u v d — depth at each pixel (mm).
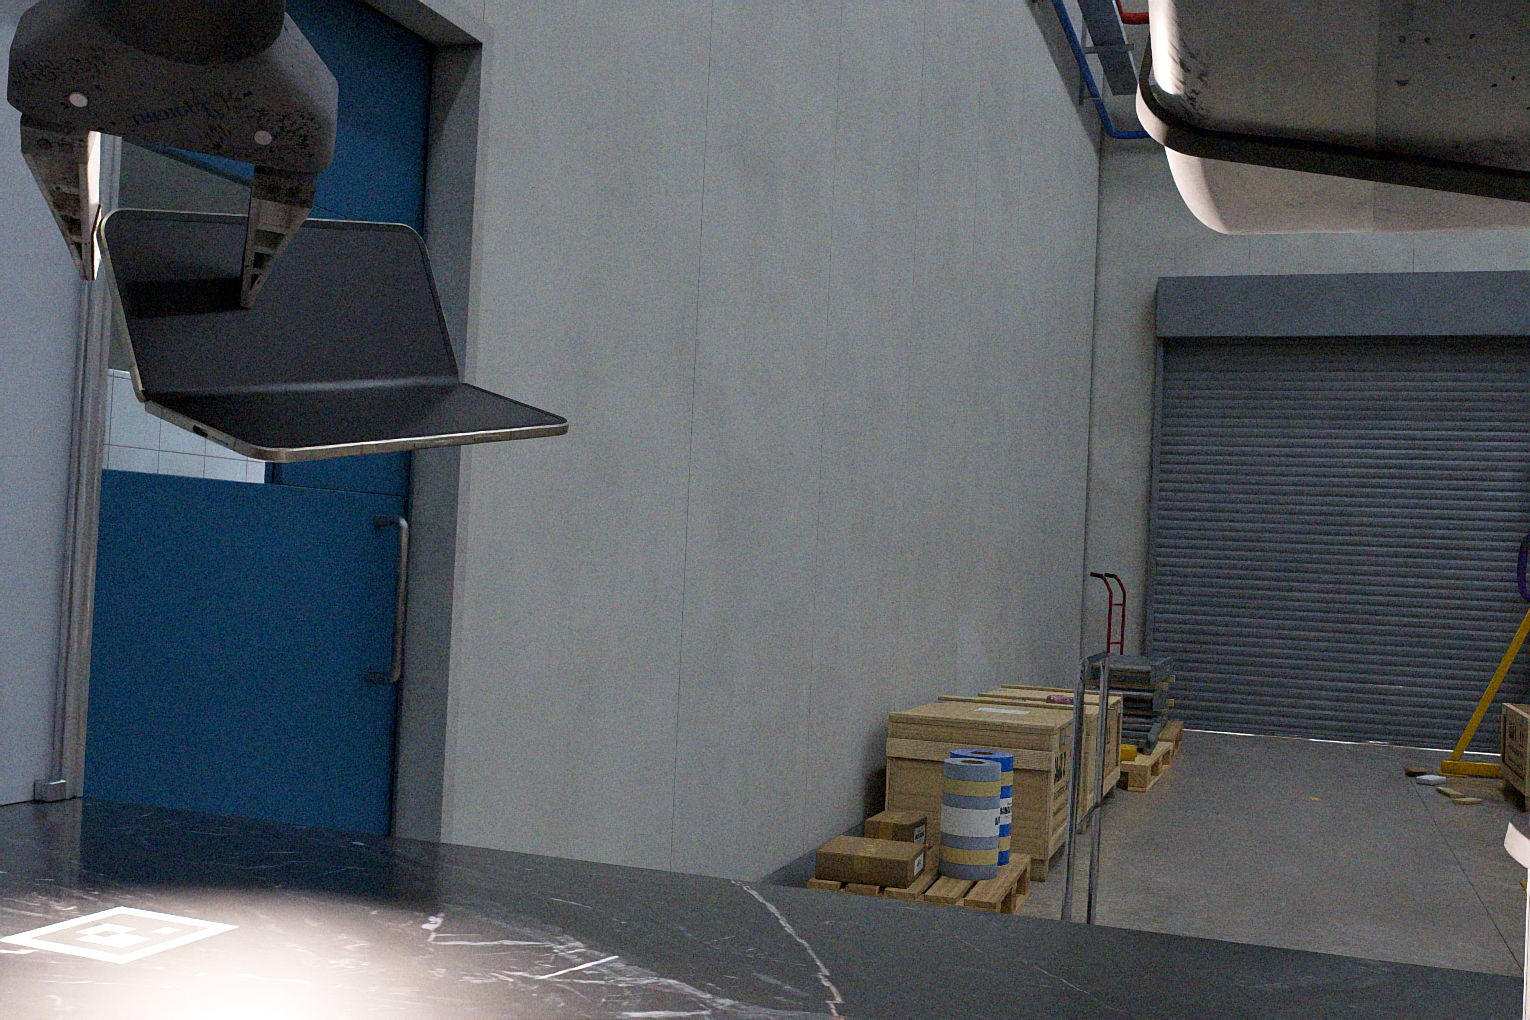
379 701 2834
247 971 842
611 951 921
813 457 4951
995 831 4799
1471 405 10530
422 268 659
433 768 2849
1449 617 10497
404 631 2886
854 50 5233
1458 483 10529
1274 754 9743
